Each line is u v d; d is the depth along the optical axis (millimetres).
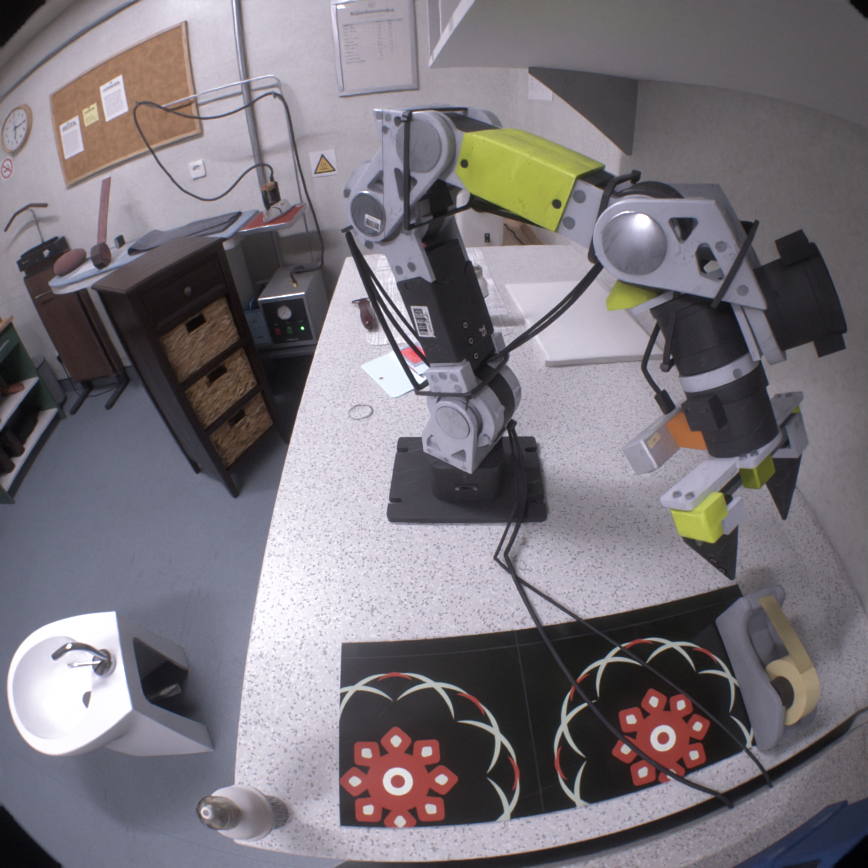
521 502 457
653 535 437
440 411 392
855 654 268
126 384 2271
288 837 228
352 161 1666
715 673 312
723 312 219
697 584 387
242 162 1590
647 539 434
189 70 1211
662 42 206
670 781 249
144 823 664
